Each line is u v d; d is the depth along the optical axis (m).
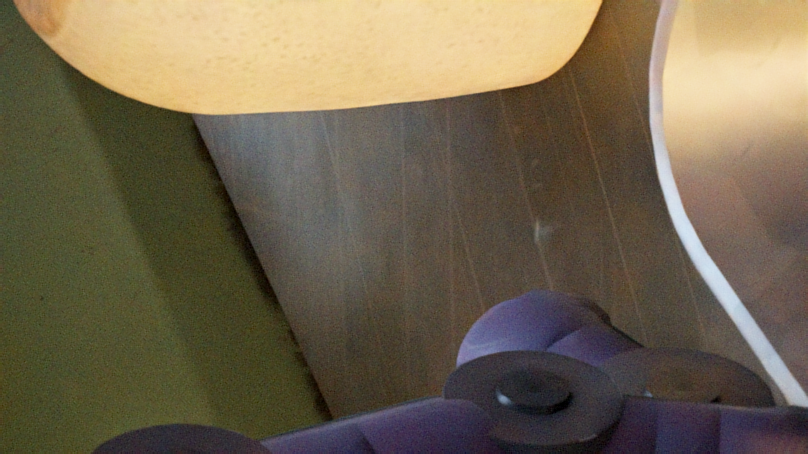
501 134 0.288
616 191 0.262
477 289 0.301
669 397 0.151
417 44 0.251
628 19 0.254
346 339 0.348
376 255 0.332
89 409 0.361
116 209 0.383
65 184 0.389
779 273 0.184
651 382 0.153
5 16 0.417
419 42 0.251
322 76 0.251
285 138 0.360
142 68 0.248
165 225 0.382
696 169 0.189
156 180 0.389
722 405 0.140
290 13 0.241
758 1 0.186
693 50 0.187
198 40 0.242
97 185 0.387
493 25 0.252
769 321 0.180
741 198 0.189
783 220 0.188
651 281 0.258
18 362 0.370
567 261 0.276
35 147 0.396
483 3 0.249
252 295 0.374
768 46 0.189
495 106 0.288
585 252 0.271
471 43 0.254
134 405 0.359
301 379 0.363
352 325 0.345
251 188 0.378
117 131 0.396
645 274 0.259
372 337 0.338
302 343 0.366
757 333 0.179
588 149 0.267
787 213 0.188
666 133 0.189
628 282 0.263
